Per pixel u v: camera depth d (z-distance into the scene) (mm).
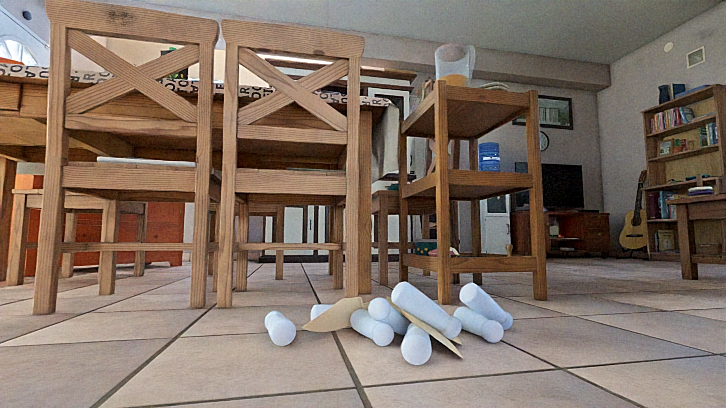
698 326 849
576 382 512
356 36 1208
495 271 1190
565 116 4700
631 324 868
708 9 3557
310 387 493
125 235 2462
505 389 487
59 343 709
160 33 1087
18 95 1168
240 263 1436
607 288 1531
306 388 490
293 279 1882
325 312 744
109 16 1054
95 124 1050
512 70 4326
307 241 3350
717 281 1801
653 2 3453
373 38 3960
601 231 4161
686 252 1896
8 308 1069
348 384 504
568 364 586
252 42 1136
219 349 666
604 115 4734
